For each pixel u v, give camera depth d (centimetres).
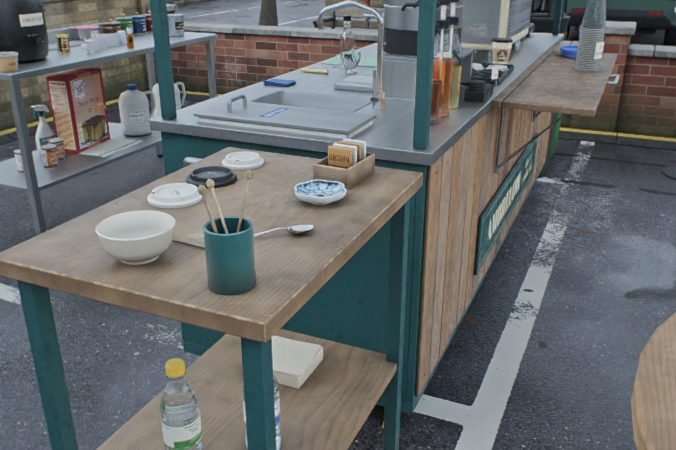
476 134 203.2
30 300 100.5
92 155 364.3
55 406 107.7
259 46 622.6
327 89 227.2
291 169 135.8
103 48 356.1
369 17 221.1
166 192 119.7
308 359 143.0
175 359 111.1
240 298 85.9
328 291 185.4
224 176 126.5
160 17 176.9
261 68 629.9
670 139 496.7
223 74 649.3
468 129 188.0
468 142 194.9
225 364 147.1
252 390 87.9
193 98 646.3
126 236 99.8
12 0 303.7
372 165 132.1
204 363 147.4
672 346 62.0
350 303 183.8
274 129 176.6
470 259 226.1
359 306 182.9
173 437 112.0
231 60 640.2
